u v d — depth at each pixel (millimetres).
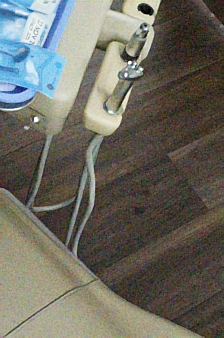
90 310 1105
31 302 1077
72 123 1916
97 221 1789
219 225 1854
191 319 1713
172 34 2141
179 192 1878
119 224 1798
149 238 1796
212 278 1777
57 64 880
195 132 1983
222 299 1755
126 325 1139
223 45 2160
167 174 1898
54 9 948
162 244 1795
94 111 933
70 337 1072
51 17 934
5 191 1404
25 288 1083
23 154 1840
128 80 875
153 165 1903
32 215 1389
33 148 1854
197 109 2023
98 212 1802
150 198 1852
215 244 1825
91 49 967
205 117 2015
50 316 1076
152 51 2093
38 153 1850
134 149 1915
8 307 1064
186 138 1967
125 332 1125
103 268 1731
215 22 2177
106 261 1742
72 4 935
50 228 1754
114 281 1721
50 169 1834
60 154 1862
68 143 1883
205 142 1973
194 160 1937
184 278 1762
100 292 1154
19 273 1091
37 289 1087
